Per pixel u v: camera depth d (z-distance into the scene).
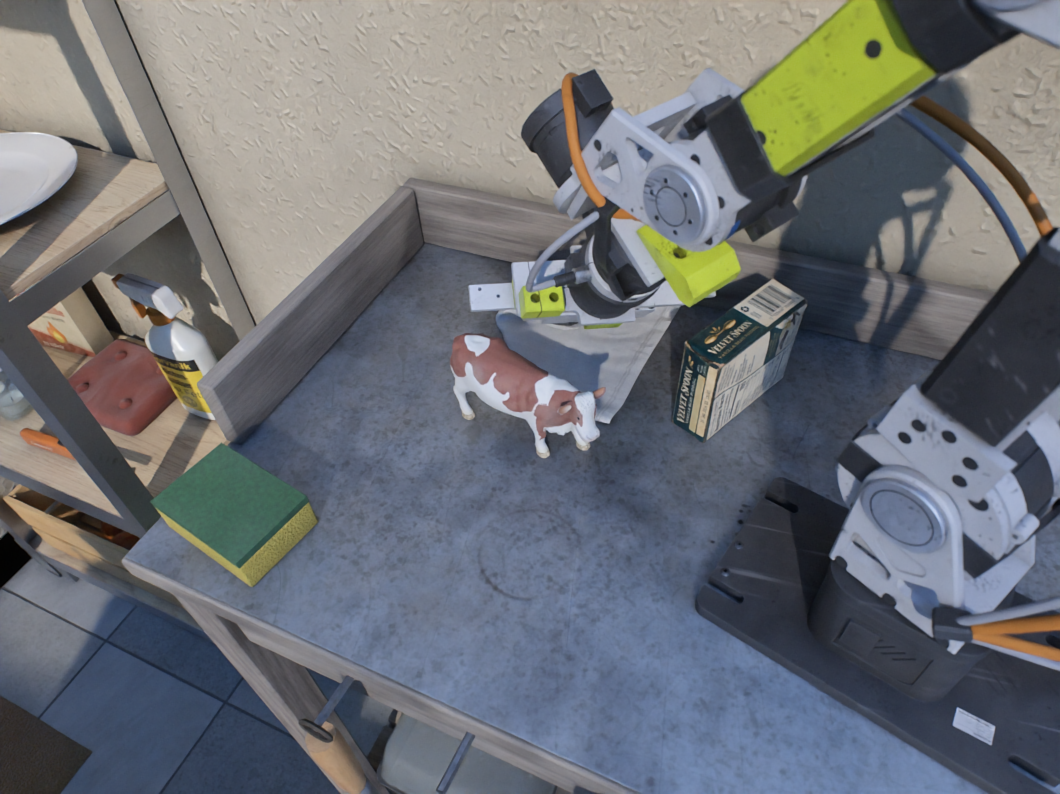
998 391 0.282
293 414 0.620
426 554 0.518
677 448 0.573
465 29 0.620
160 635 1.408
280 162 0.827
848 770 0.407
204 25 0.736
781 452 0.564
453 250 0.775
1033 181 0.518
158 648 1.389
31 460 1.091
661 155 0.363
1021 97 0.486
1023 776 0.390
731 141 0.323
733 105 0.313
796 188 0.380
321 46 0.694
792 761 0.411
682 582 0.492
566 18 0.578
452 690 0.450
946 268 0.588
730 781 0.406
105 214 0.831
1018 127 0.499
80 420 0.855
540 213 0.693
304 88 0.738
